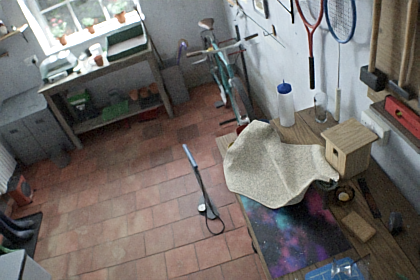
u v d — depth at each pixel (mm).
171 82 3327
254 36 2223
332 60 1298
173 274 1919
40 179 3051
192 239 2102
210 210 2248
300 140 1384
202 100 3472
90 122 3279
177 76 3298
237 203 2258
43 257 2234
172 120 3303
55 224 2494
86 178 2886
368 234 928
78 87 3393
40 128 3017
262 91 2831
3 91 3164
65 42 3094
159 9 3083
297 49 1651
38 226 2510
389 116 907
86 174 2934
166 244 2115
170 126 3225
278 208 1131
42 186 2950
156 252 2080
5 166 2903
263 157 1350
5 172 2851
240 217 2155
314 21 1333
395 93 906
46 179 3026
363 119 1136
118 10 3032
